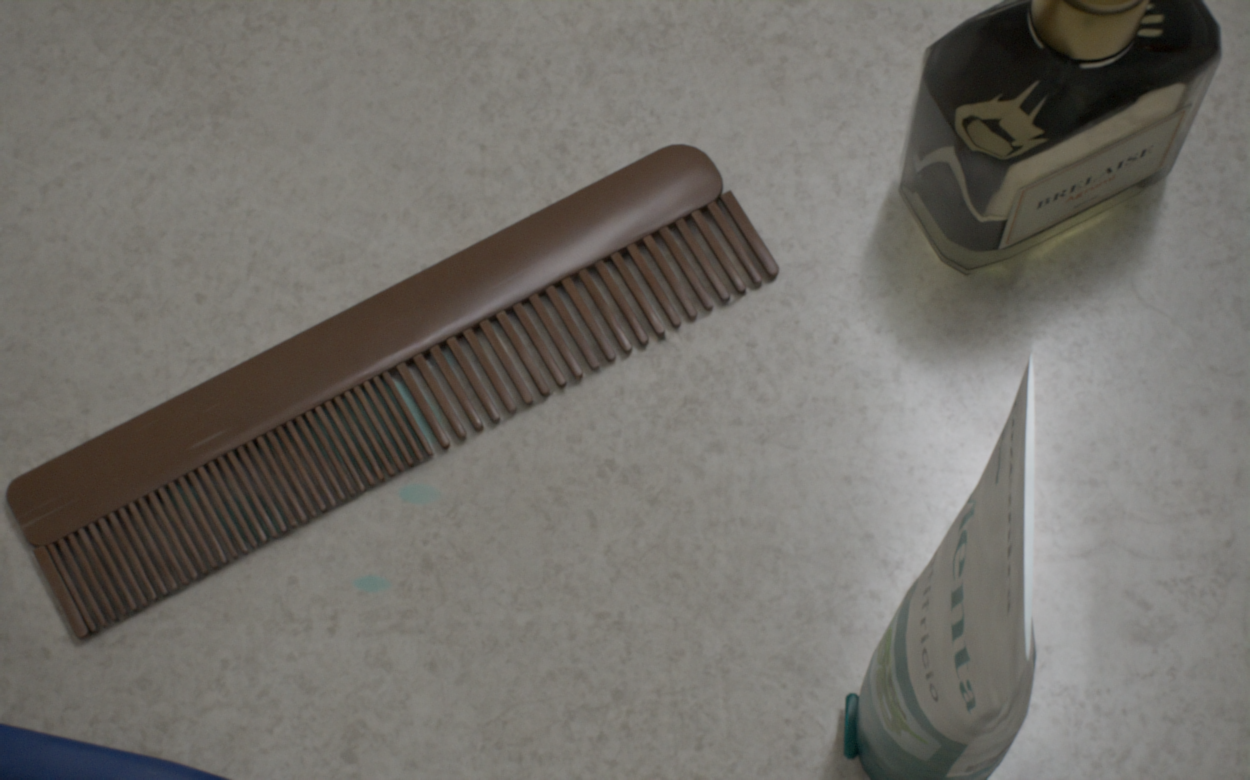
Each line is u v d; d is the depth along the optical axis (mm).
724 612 579
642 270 601
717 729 570
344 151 616
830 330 600
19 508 584
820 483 588
